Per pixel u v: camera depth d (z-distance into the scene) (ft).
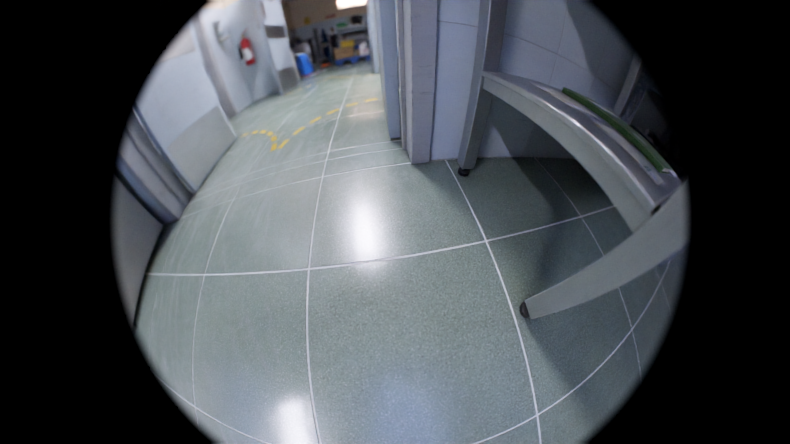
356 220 1.408
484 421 0.553
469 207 1.447
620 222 1.249
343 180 1.699
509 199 1.489
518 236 1.260
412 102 1.275
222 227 1.422
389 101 1.711
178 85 1.004
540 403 0.538
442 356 0.830
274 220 1.444
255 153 2.300
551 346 0.752
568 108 0.533
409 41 0.911
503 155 1.878
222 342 0.770
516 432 0.455
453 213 1.415
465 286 1.071
